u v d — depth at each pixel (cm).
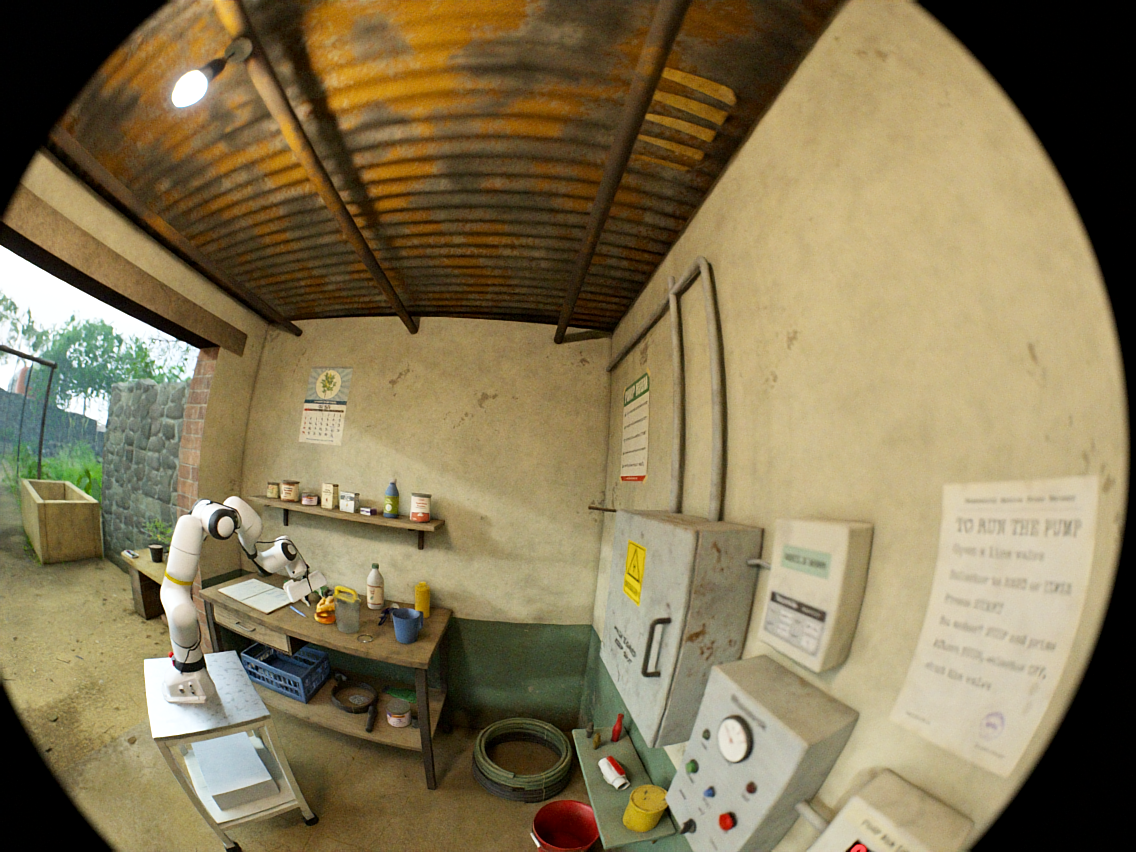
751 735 27.3
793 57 19.9
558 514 164.0
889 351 25.9
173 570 52.6
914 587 19.5
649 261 118.8
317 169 52.1
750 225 53.1
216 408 124.0
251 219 74.2
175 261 71.0
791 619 33.3
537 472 164.9
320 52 24.0
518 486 163.6
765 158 41.6
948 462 17.5
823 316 37.8
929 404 20.3
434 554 157.0
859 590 26.8
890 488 26.1
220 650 91.5
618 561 85.8
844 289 32.3
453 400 164.6
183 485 110.8
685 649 48.2
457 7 21.8
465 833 70.8
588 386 171.0
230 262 94.3
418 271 131.7
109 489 147.7
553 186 83.4
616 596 83.2
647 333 120.6
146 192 32.1
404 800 82.9
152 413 163.5
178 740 26.7
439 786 97.4
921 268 17.7
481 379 166.8
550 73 42.9
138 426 159.5
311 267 115.7
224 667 67.3
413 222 98.4
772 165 40.4
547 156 70.2
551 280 142.4
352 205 84.2
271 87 22.5
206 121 24.7
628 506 129.8
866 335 29.6
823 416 39.4
